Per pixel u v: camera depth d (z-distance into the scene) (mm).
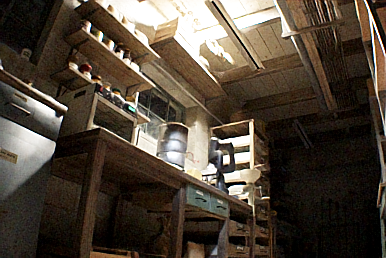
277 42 3586
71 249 1316
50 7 2149
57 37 2004
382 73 1979
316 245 5537
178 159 2452
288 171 6506
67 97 1736
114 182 2137
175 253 1732
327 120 4910
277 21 3027
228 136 3871
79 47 2111
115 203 2141
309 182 6153
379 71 1964
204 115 3722
